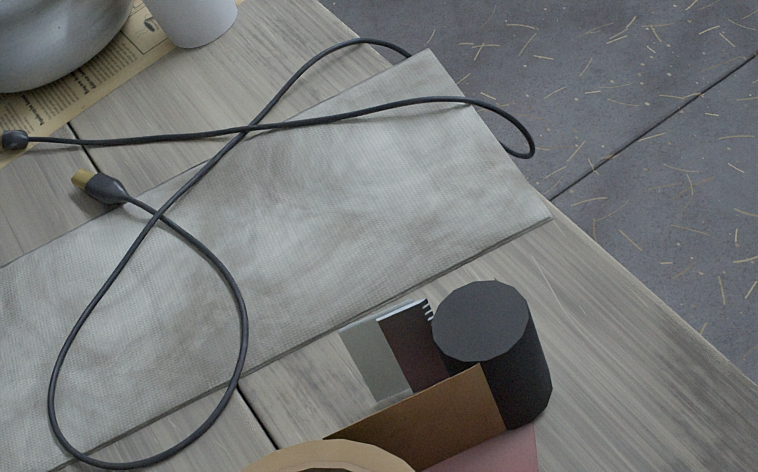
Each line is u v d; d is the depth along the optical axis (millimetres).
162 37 705
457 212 529
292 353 509
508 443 443
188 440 490
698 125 1676
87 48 684
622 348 457
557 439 439
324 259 536
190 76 669
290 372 502
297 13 676
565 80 1827
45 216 627
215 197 589
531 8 1970
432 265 513
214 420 495
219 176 599
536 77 1852
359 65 626
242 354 509
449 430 432
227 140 619
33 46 667
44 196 639
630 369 449
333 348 503
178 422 503
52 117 687
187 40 682
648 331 458
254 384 504
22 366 553
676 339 451
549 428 444
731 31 1783
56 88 706
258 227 564
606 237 1596
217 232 571
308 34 659
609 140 1713
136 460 496
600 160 1693
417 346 452
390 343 446
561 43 1887
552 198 1680
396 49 648
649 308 465
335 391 488
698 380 436
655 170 1646
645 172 1650
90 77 702
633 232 1586
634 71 1792
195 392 508
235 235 565
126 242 588
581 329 469
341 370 494
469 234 518
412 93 594
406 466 392
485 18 1991
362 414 476
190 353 524
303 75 636
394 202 546
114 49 714
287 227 558
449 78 592
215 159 605
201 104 648
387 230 536
